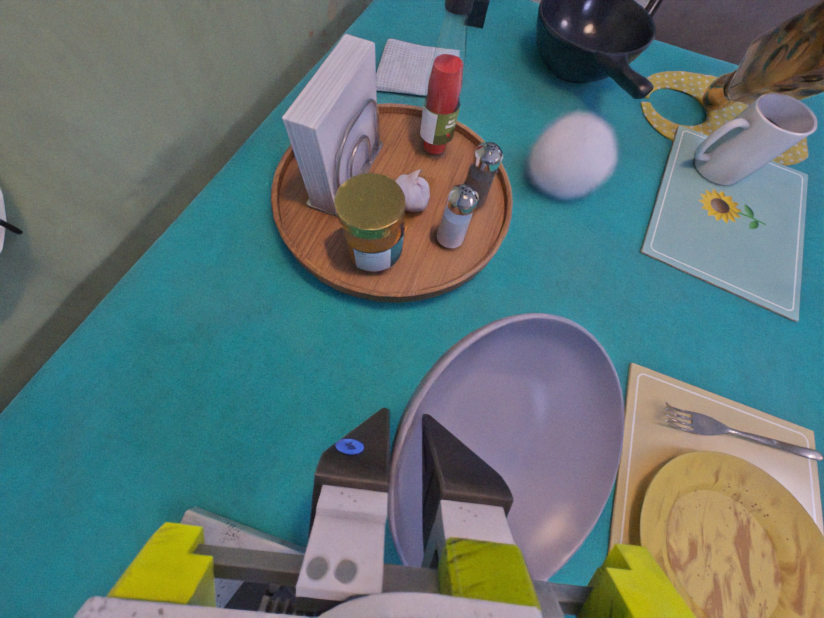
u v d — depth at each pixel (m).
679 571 0.303
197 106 0.525
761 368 0.391
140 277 0.379
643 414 0.358
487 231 0.410
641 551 0.100
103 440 0.325
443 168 0.446
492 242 0.404
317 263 0.380
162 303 0.379
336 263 0.382
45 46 0.341
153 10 0.416
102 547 0.292
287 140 0.482
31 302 0.424
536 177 0.487
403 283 0.376
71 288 0.462
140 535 0.297
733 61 1.295
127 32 0.400
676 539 0.312
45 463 0.314
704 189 0.487
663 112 0.558
